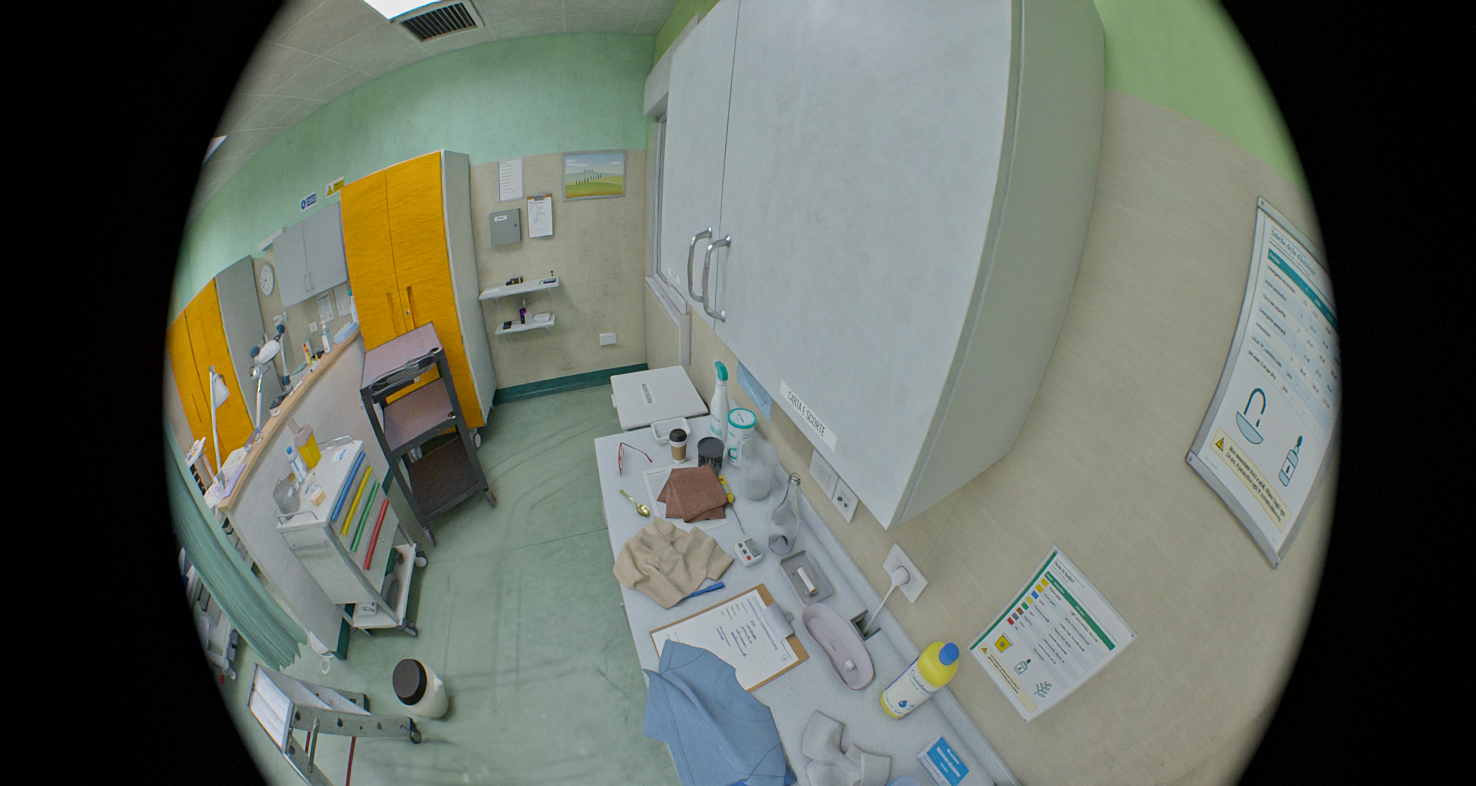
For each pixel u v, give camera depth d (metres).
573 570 1.734
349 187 0.970
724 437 1.359
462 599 1.382
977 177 0.188
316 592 0.675
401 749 0.601
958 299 0.228
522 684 1.157
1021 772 0.374
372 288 1.380
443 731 0.802
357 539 0.824
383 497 1.144
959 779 0.423
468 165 1.838
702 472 1.145
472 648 1.196
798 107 0.344
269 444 0.513
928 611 0.662
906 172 0.243
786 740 0.568
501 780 0.760
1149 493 0.253
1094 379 0.330
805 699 0.645
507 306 2.599
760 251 0.485
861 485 0.363
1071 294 0.344
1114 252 0.268
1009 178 0.179
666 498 1.085
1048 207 0.221
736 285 0.574
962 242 0.214
